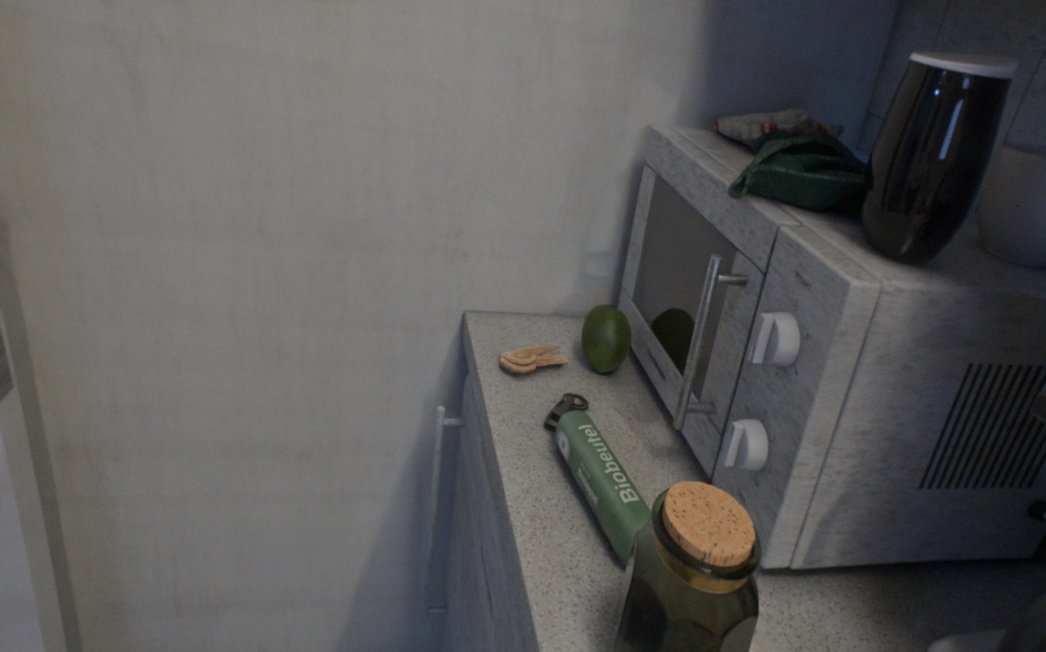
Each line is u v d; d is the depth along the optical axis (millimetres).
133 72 779
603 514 632
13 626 795
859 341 542
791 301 592
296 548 1088
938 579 679
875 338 543
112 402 926
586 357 892
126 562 1029
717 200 720
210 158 833
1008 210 610
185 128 813
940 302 544
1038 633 424
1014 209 606
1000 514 668
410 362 1003
